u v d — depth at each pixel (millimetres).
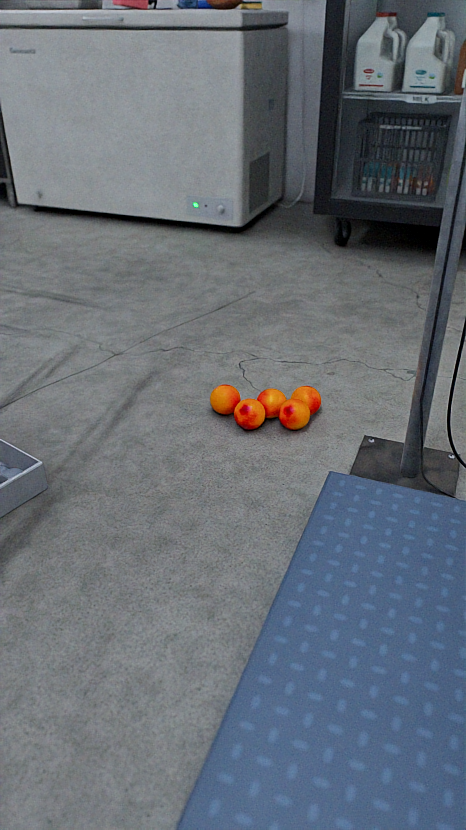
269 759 794
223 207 2828
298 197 3298
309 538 1127
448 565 1072
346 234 2731
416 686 880
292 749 805
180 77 2620
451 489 1349
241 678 891
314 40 3030
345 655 922
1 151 3139
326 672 899
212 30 2544
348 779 774
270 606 1095
